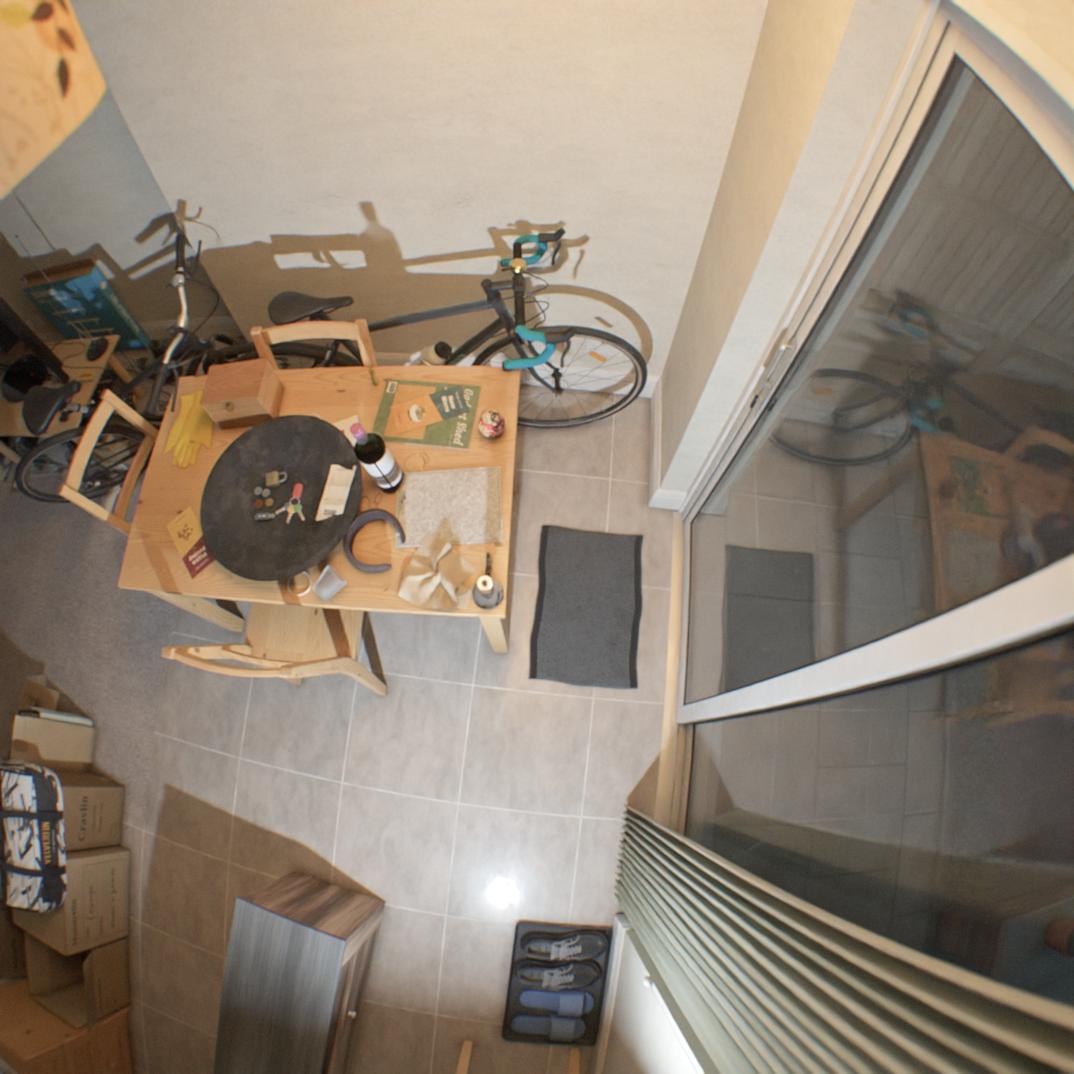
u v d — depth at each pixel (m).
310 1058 1.147
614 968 1.596
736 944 0.759
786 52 0.815
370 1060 1.517
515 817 1.905
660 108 1.226
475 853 1.855
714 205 1.497
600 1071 1.420
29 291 2.074
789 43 0.791
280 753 1.962
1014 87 0.369
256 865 1.798
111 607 2.139
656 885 1.265
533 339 1.535
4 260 1.913
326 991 1.244
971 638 0.548
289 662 1.456
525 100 1.252
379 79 1.188
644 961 1.330
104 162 1.520
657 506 2.316
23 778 1.273
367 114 1.300
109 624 2.112
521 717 2.034
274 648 1.661
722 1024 0.680
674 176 1.438
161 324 2.549
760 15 0.901
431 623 2.152
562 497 2.336
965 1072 0.210
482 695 2.061
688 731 1.973
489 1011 1.626
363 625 2.145
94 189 1.639
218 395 1.465
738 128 1.207
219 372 1.494
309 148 1.405
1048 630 0.453
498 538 1.481
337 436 1.512
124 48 0.928
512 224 1.696
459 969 1.689
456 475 1.543
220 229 1.706
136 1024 1.449
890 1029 0.316
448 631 2.143
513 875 1.828
